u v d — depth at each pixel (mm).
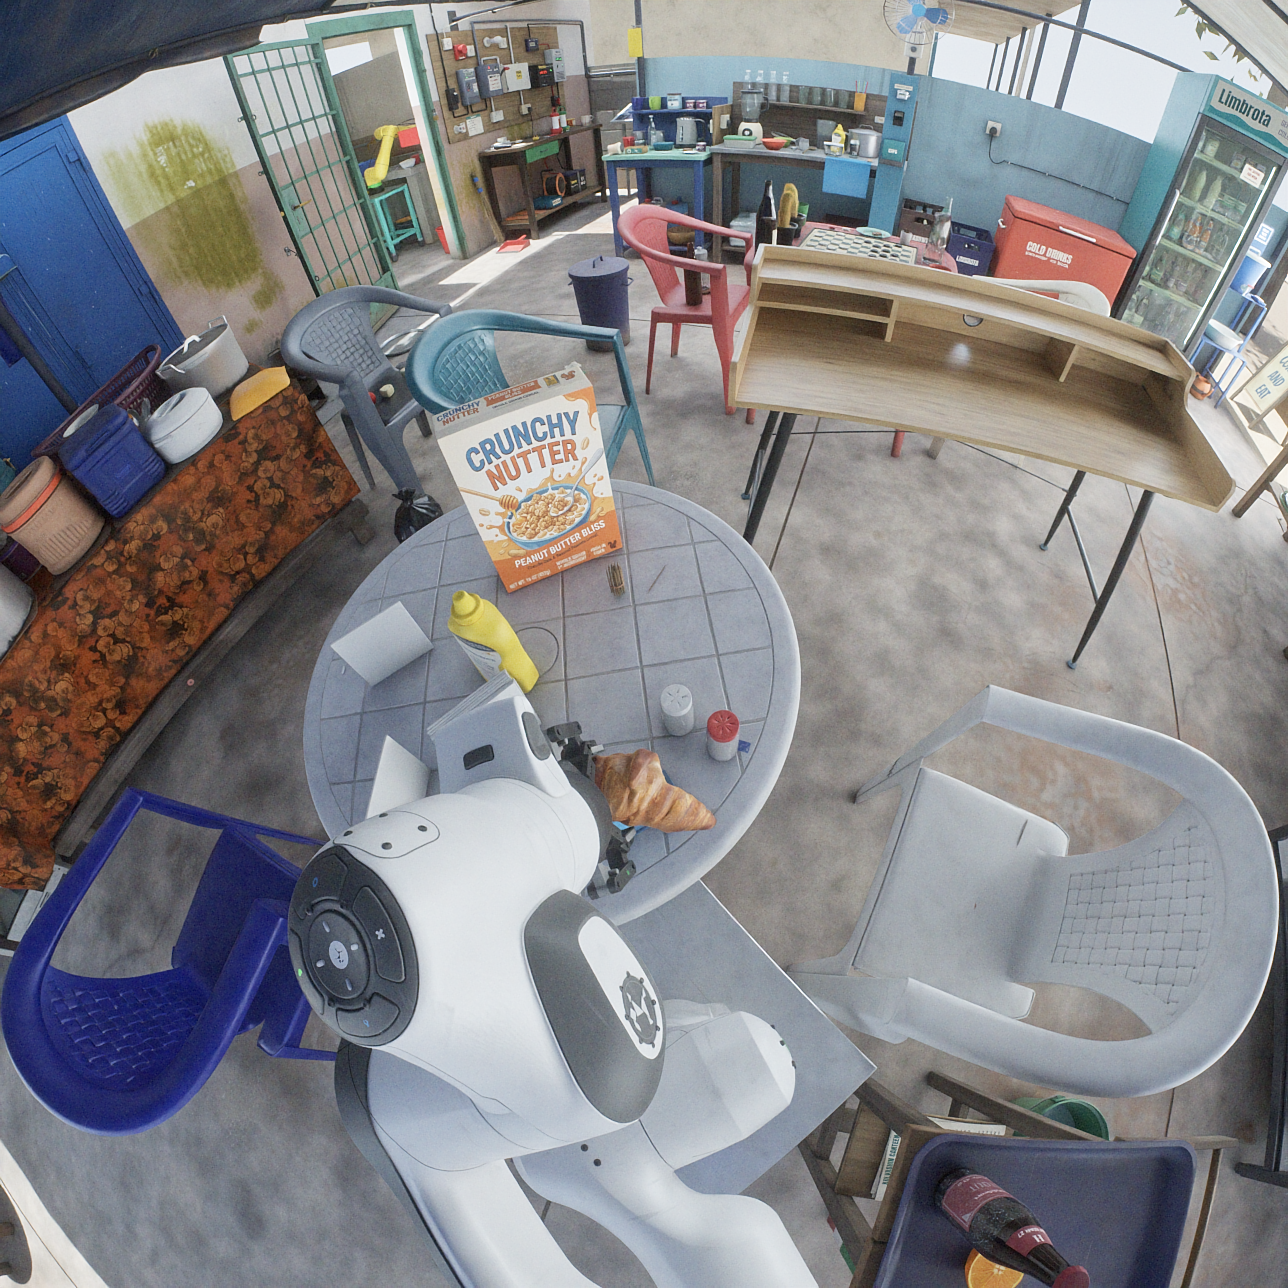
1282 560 1920
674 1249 254
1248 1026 958
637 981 221
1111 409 1095
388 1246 744
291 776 1367
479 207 3428
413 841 171
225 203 1626
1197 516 2027
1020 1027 535
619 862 430
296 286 2316
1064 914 782
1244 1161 752
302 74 1537
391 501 1970
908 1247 360
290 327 1375
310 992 141
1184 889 590
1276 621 1711
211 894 801
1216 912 524
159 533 1086
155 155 1137
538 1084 161
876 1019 608
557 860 252
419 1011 138
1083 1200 363
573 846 269
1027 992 763
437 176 2955
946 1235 364
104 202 1044
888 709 1505
